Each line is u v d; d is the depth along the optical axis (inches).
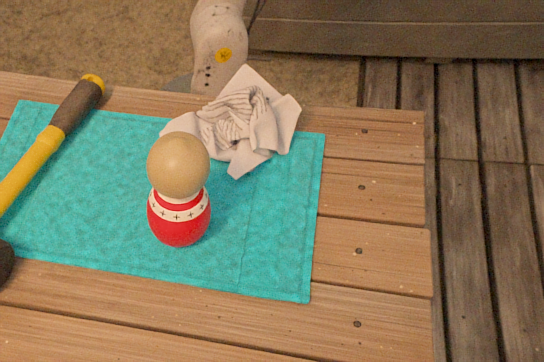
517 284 51.86
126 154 25.27
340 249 22.05
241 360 19.87
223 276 21.52
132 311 21.17
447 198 57.26
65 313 21.60
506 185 57.54
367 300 20.80
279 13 64.73
